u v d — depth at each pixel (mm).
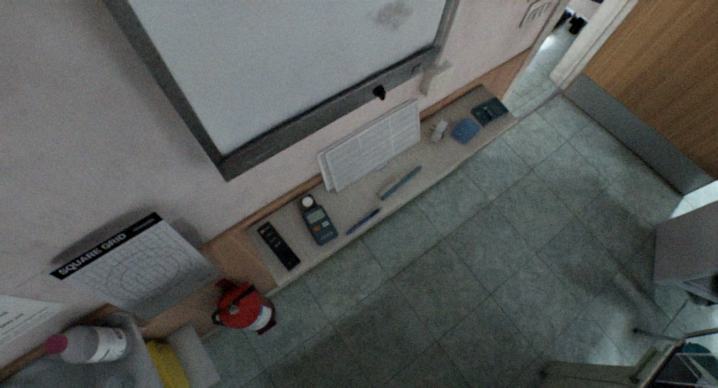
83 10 326
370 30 544
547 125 2328
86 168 479
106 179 519
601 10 1945
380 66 645
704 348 1312
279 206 982
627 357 1705
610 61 2030
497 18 905
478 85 1206
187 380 1192
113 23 355
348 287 1827
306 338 1711
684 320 1791
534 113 2367
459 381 1647
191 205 723
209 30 374
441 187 2096
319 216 947
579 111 2395
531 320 1779
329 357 1677
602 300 1832
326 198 1001
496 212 2038
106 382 825
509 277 1876
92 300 764
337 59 553
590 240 1981
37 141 399
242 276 1265
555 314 1795
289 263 899
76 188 494
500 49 1091
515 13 947
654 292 1856
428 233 1969
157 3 316
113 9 294
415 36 635
